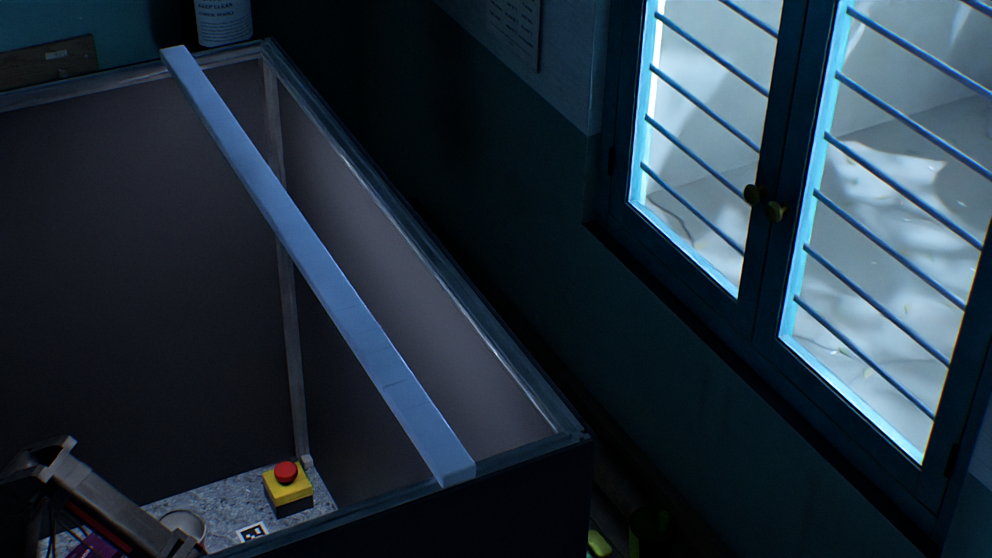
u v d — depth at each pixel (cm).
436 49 311.9
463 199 322.2
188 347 225.0
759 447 237.8
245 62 201.1
